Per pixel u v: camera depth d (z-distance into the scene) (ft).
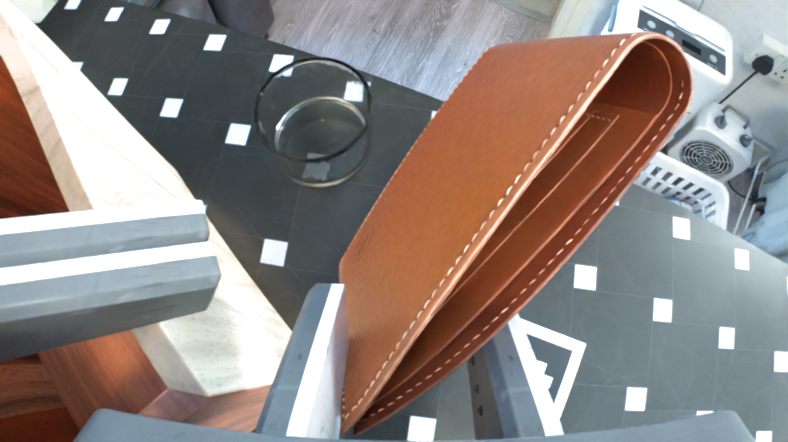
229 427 0.613
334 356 0.320
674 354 1.082
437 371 0.317
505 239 0.351
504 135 0.339
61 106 0.452
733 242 1.176
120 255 0.250
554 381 1.054
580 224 0.304
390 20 4.450
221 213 1.128
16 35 0.436
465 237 0.302
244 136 1.187
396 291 0.362
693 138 3.662
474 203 0.319
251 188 1.149
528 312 1.098
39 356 0.951
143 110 1.199
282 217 1.133
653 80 0.308
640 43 0.284
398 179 0.543
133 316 0.275
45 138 0.399
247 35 1.278
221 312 0.588
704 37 2.798
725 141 3.439
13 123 0.611
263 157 1.173
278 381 0.257
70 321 0.235
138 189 0.605
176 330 0.384
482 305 0.320
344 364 0.371
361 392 0.322
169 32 1.277
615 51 0.266
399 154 1.192
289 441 0.171
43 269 0.214
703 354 1.084
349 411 0.321
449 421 1.021
